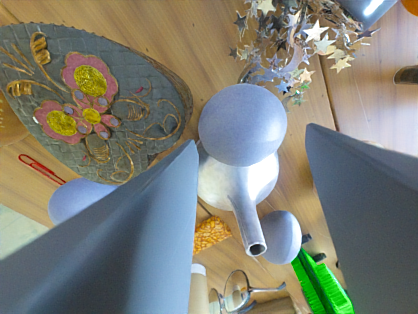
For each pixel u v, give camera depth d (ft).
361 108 0.516
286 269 1.007
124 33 0.374
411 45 0.438
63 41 0.236
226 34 0.391
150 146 0.330
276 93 0.471
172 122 0.305
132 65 0.258
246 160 0.286
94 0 0.343
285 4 0.242
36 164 0.507
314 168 0.200
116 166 0.343
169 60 0.408
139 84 0.273
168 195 0.168
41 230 2.357
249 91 0.264
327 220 0.184
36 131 0.295
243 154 0.269
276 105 0.274
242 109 0.246
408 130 0.573
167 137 0.320
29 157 0.497
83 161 0.333
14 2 0.334
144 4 0.352
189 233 0.208
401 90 0.498
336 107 0.507
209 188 0.467
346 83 0.473
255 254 0.308
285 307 1.151
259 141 0.259
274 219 0.613
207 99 0.462
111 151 0.328
